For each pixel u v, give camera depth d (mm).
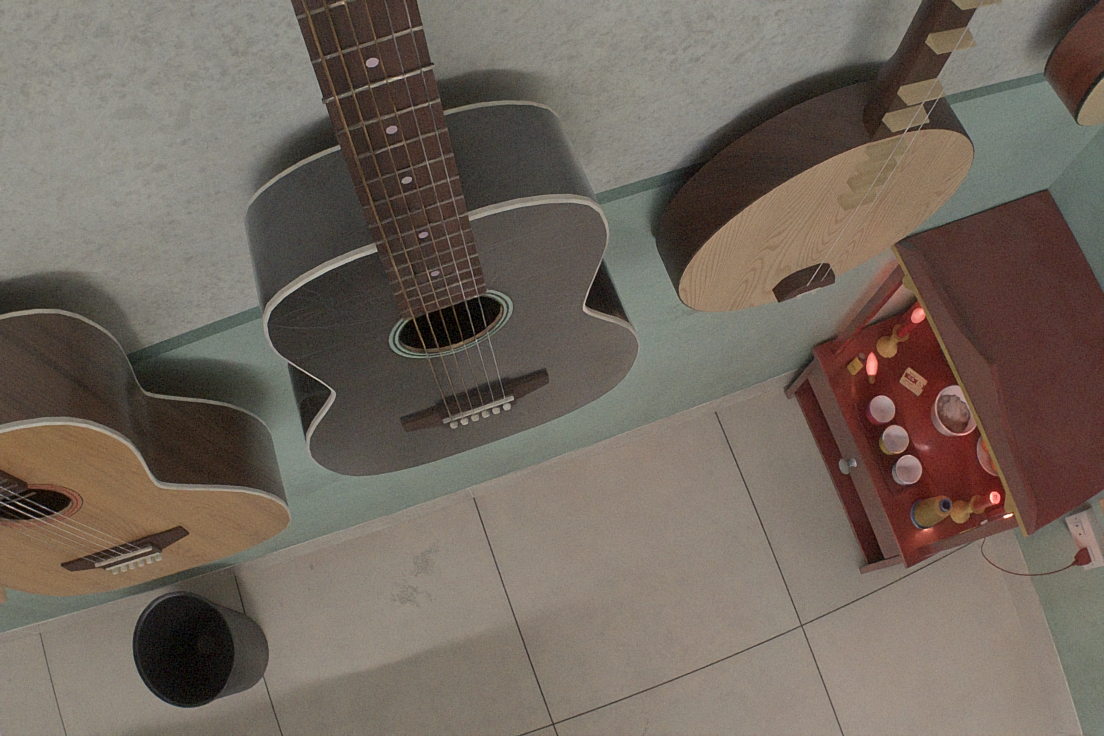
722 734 1697
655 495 1884
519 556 1836
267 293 511
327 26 322
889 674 1735
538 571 1825
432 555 1835
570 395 845
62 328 552
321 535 1719
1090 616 1471
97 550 764
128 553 774
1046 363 1188
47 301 608
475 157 520
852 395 1653
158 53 437
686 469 1905
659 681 1740
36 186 486
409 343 810
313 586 1806
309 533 1665
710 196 751
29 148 453
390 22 329
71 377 541
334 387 639
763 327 1443
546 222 536
